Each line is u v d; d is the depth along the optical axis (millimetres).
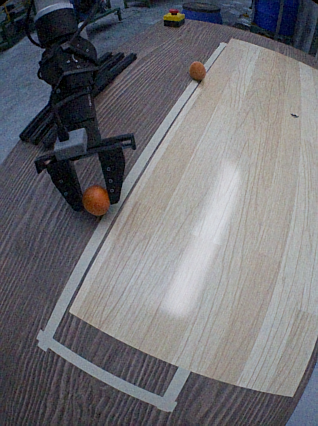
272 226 367
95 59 246
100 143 314
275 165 416
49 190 421
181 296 333
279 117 473
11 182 439
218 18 1469
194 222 378
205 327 312
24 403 260
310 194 388
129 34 2373
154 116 483
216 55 603
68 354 302
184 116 477
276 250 351
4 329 316
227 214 380
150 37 684
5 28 2519
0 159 1572
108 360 299
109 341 311
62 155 250
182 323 317
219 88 519
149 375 288
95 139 306
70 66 233
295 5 1065
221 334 306
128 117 486
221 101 496
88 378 287
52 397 270
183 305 328
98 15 2263
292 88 529
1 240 385
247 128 458
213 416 253
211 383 277
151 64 584
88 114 284
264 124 463
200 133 454
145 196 401
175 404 266
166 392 276
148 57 606
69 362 297
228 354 293
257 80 539
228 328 309
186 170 418
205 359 293
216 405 261
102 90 540
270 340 295
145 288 340
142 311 327
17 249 376
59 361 297
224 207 386
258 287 330
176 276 345
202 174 414
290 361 276
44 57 233
